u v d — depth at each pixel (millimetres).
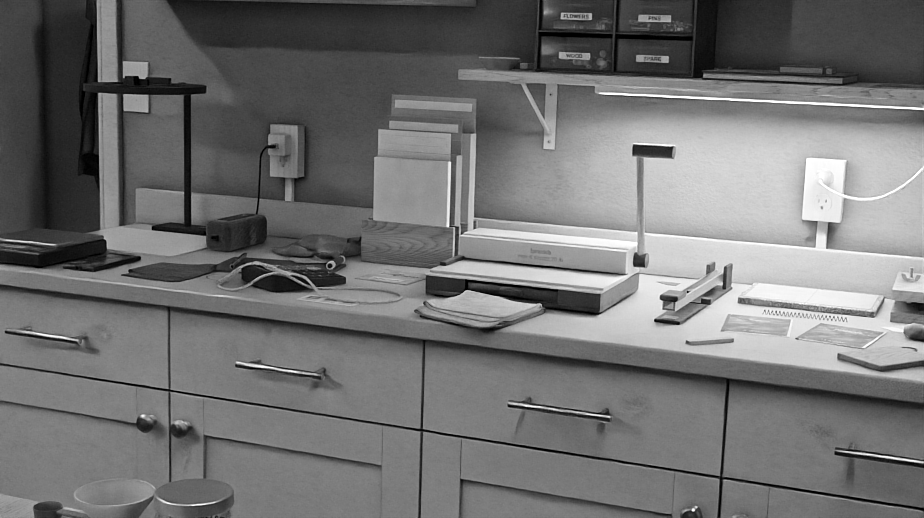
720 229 2579
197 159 3027
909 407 1888
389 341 2202
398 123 2655
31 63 5245
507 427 2140
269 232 2936
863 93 2200
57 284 2426
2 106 5120
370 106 2836
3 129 5137
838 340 2079
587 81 2382
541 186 2711
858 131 2452
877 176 2450
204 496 1159
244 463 2361
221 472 2384
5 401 2559
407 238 2611
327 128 2884
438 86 2767
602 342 2030
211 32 2963
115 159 3096
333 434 2271
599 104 2637
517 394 2125
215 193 3021
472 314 2125
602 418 2027
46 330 2483
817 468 1953
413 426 2207
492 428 2151
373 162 2852
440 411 2183
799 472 1964
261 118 2945
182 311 2356
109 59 3063
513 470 2147
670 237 2582
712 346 2021
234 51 2947
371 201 2868
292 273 2367
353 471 2275
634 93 2407
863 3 2416
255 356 2310
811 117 2481
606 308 2249
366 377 2229
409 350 2189
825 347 2037
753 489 1995
